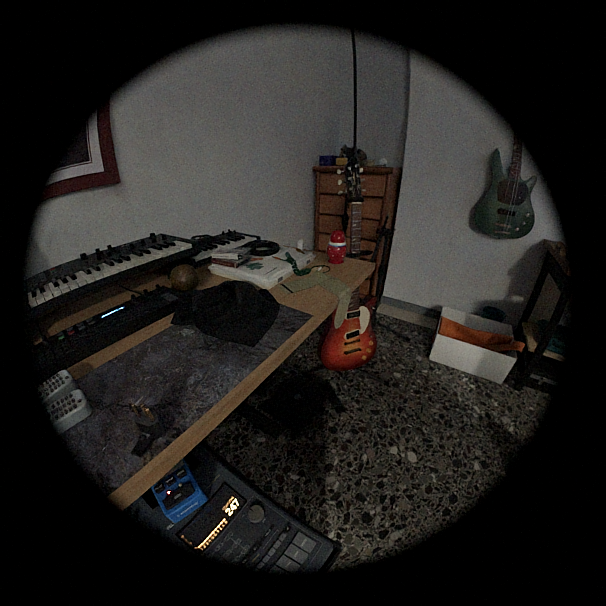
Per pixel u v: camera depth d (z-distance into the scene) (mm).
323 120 1660
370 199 1577
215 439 1021
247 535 355
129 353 425
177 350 435
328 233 2000
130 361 407
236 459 944
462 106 1175
